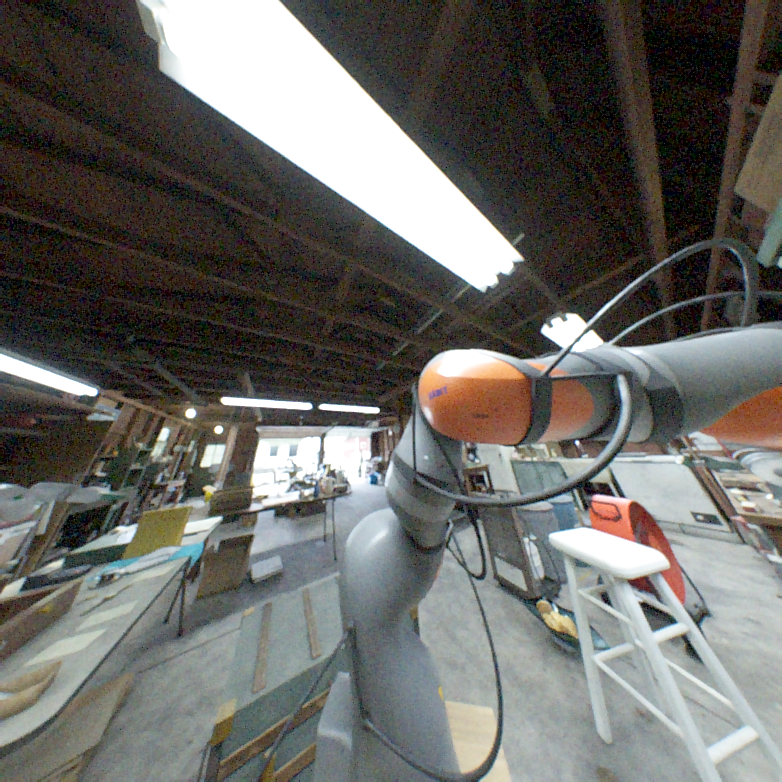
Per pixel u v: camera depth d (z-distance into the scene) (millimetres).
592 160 1772
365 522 398
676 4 795
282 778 567
